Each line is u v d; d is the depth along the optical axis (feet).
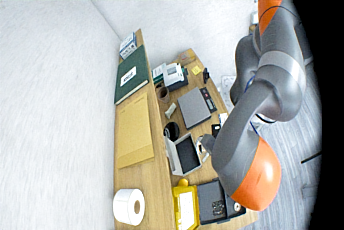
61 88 0.971
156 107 1.274
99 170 1.201
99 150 1.288
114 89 1.969
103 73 1.773
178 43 3.245
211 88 2.440
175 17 2.568
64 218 0.679
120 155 1.313
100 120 1.440
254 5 1.427
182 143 2.511
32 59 0.658
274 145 2.370
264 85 0.351
